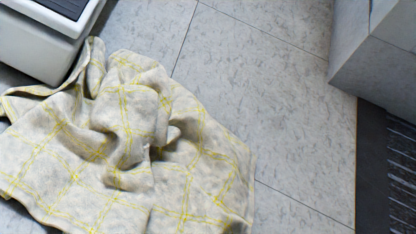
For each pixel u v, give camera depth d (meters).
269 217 0.847
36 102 0.838
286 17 1.163
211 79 0.998
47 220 0.744
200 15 1.101
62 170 0.777
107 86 0.813
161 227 0.781
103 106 0.805
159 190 0.811
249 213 0.836
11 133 0.796
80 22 0.826
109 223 0.743
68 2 0.841
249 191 0.858
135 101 0.795
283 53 1.089
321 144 0.965
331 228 0.863
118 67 0.907
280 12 1.169
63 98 0.818
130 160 0.780
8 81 0.884
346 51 1.053
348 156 0.963
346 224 0.874
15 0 0.826
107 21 1.027
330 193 0.904
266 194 0.872
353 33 1.062
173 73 0.984
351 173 0.941
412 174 0.974
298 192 0.889
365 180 0.936
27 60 0.863
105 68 0.952
